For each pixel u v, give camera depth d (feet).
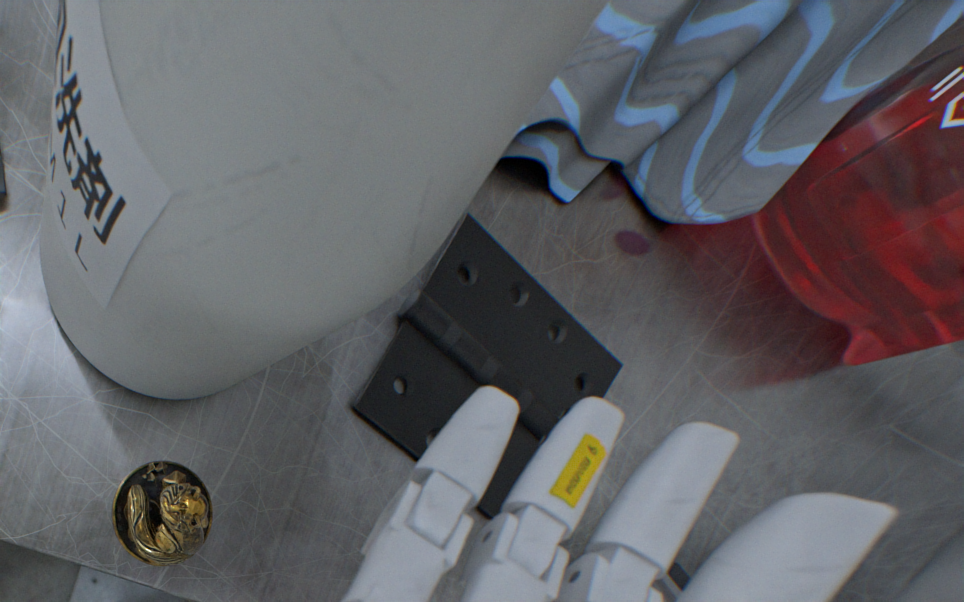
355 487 0.896
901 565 1.173
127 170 0.389
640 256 0.976
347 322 0.497
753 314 1.040
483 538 0.404
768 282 1.036
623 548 0.388
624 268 0.972
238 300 0.439
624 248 0.963
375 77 0.288
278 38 0.291
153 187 0.385
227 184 0.359
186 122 0.343
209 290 0.437
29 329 0.753
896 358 1.104
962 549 1.176
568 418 0.405
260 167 0.342
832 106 0.966
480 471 0.380
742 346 1.046
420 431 0.892
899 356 1.104
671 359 1.019
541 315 0.921
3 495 0.769
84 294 0.587
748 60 0.937
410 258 0.426
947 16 0.984
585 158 0.911
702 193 0.963
